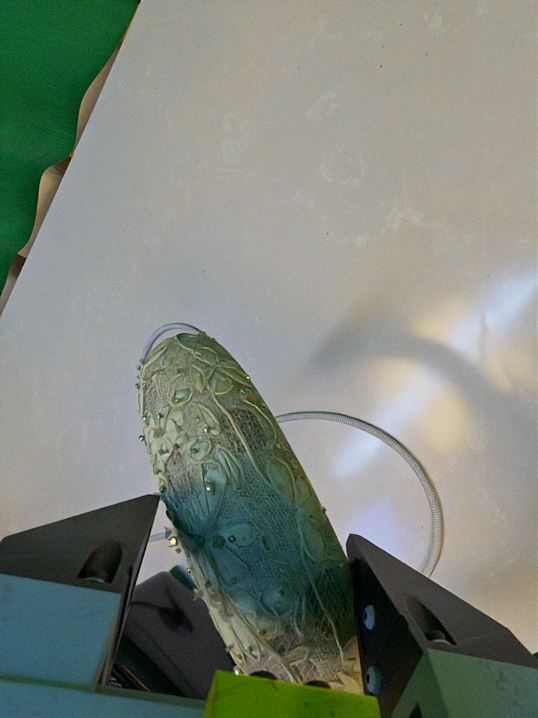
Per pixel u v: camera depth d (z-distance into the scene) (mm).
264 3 380
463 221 303
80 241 515
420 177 317
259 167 387
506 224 290
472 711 100
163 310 450
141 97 458
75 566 113
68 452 537
